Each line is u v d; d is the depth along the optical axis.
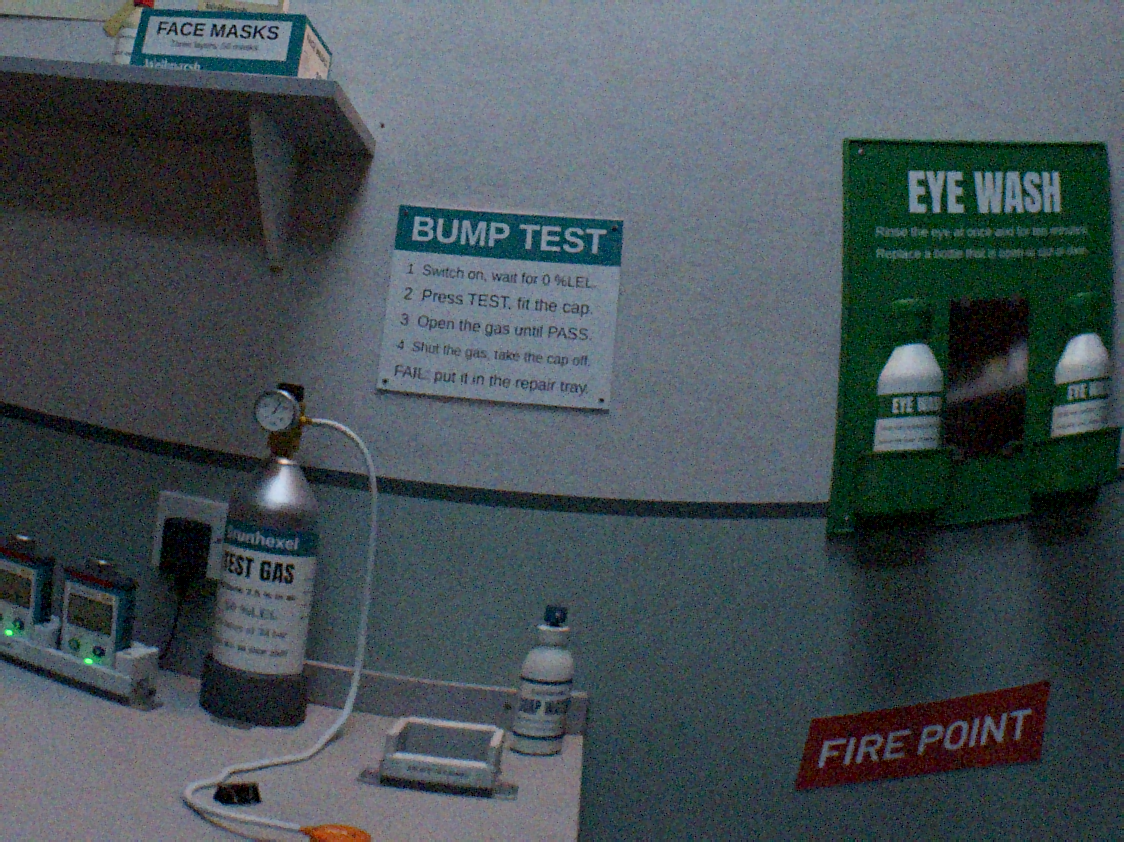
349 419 1.004
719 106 1.095
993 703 0.740
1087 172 0.981
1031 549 0.821
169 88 0.987
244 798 0.522
